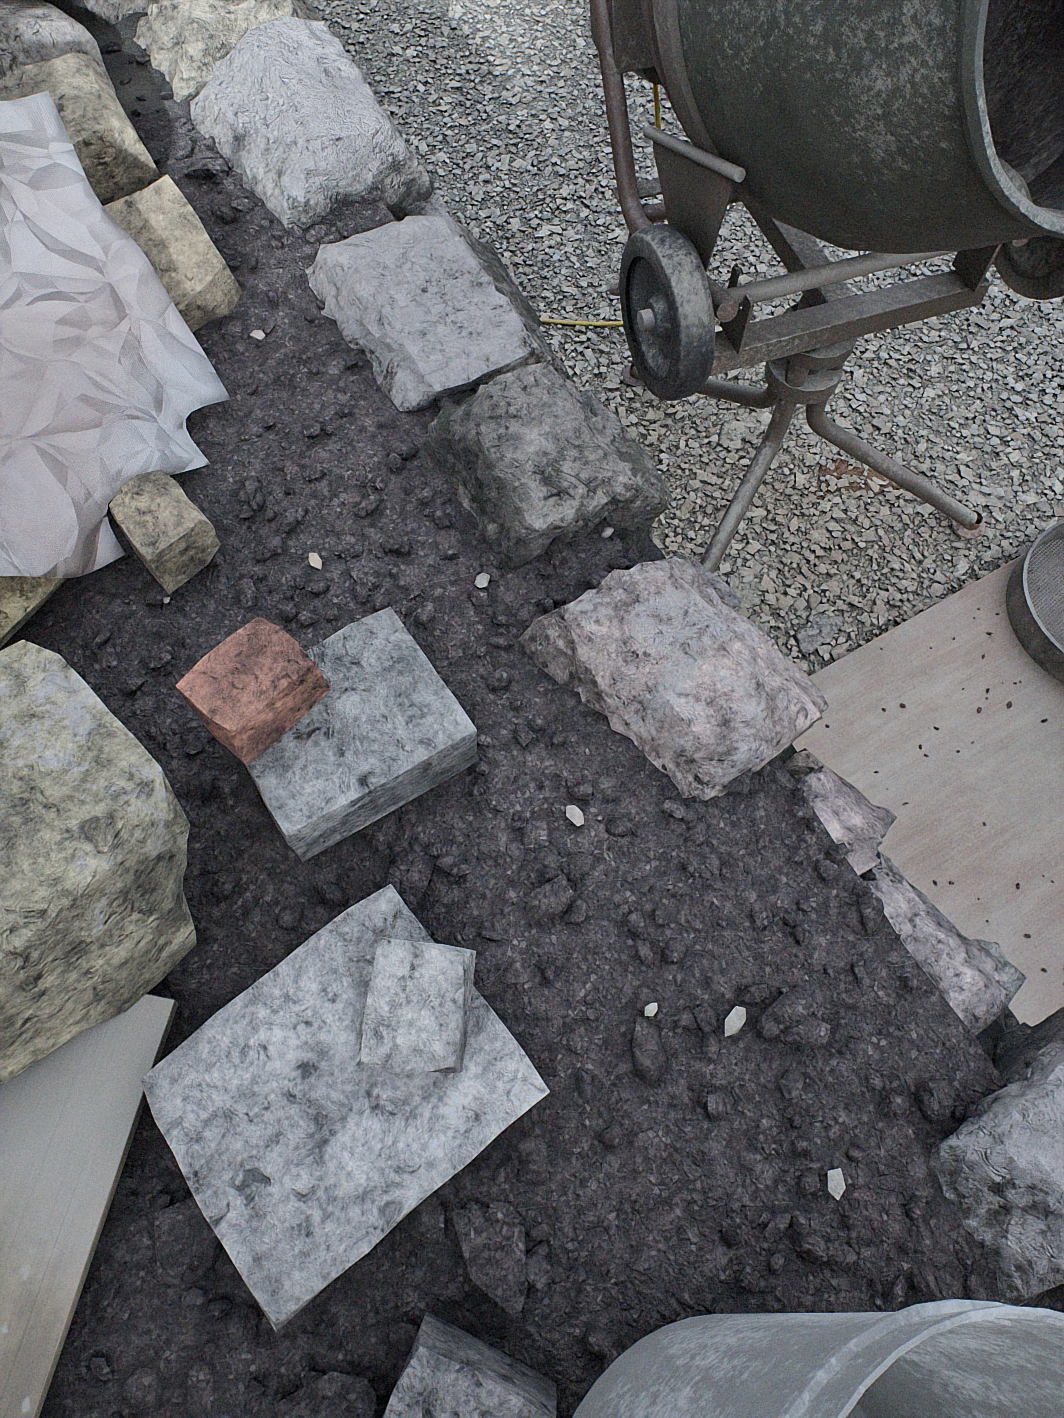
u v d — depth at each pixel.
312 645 0.804
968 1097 0.697
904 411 2.028
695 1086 0.690
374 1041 0.587
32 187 0.820
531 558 0.842
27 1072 0.647
